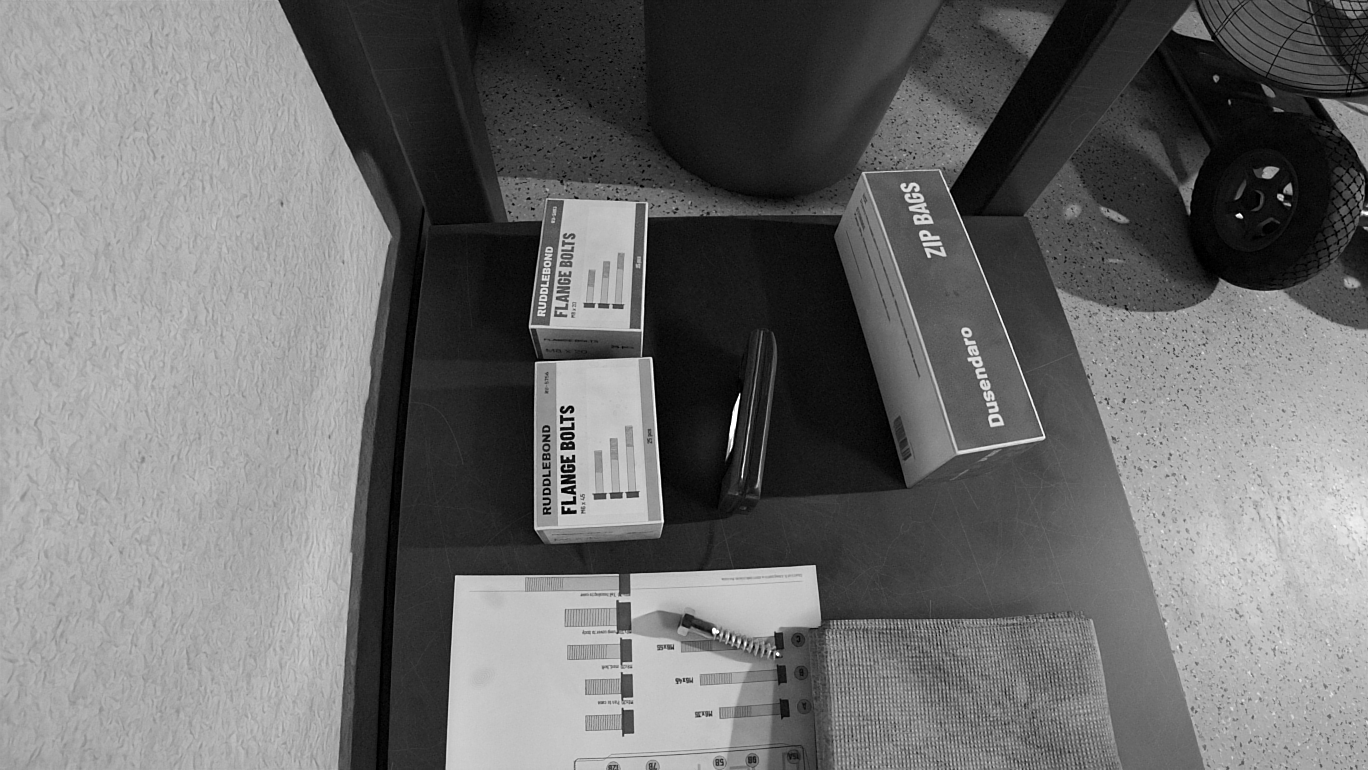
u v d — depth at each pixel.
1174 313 0.731
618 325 0.412
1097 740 0.335
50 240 0.173
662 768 0.342
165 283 0.228
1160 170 0.840
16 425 0.160
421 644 0.361
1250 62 0.795
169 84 0.229
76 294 0.184
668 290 0.478
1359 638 0.571
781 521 0.411
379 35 0.337
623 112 0.796
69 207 0.181
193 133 0.246
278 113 0.318
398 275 0.519
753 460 0.367
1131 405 0.671
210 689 0.237
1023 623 0.368
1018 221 0.536
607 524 0.358
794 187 0.737
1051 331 0.489
